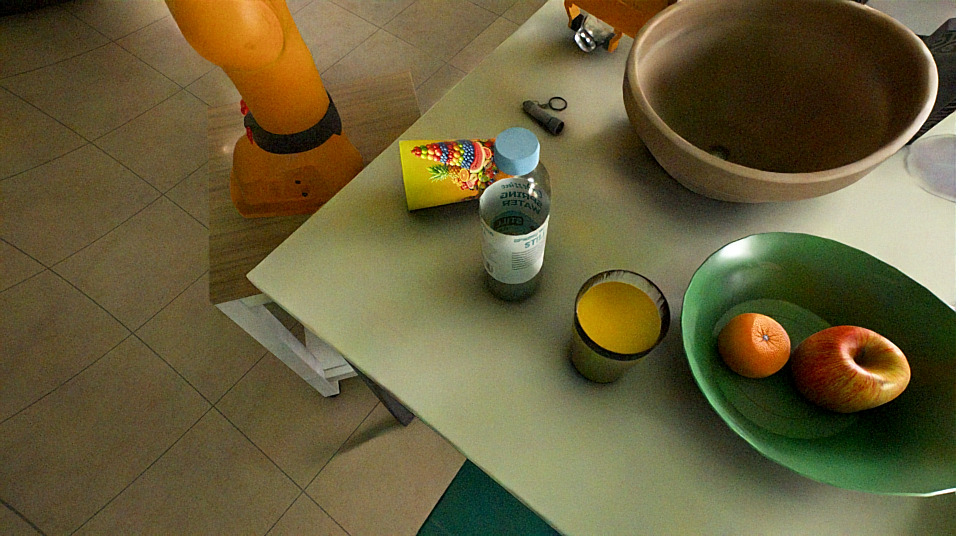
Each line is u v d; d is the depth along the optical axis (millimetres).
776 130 633
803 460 432
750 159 628
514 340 531
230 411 1256
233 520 1142
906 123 492
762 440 445
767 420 479
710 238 587
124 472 1198
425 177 552
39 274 1445
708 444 480
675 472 469
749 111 650
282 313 1378
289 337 972
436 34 1908
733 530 446
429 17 1955
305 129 724
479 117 682
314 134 734
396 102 944
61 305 1400
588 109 685
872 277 495
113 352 1334
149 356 1327
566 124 673
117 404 1271
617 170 636
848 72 579
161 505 1162
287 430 1232
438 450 1203
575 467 472
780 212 602
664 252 579
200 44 518
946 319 466
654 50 598
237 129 917
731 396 490
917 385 468
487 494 731
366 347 530
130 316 1381
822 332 466
